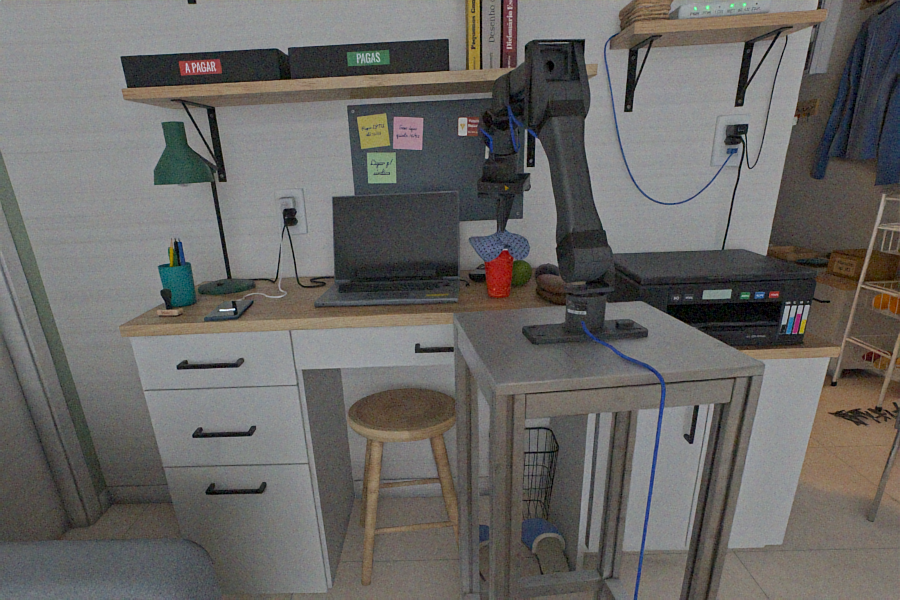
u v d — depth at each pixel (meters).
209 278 1.691
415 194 1.462
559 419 1.697
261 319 1.238
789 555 1.611
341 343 1.264
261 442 1.367
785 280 1.280
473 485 1.211
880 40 2.654
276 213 1.613
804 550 1.628
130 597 0.685
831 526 1.724
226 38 1.443
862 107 2.782
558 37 1.430
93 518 1.893
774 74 1.455
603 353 0.845
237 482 1.414
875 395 2.588
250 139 1.537
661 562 1.608
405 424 1.438
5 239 1.548
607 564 1.336
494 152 1.139
